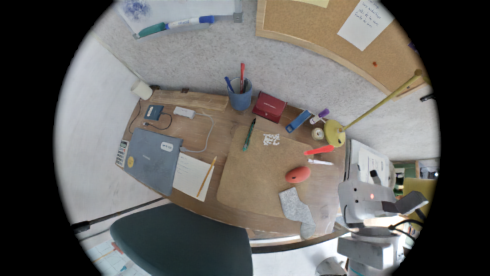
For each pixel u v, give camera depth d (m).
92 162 0.213
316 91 0.287
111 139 0.302
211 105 0.380
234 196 0.310
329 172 0.328
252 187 0.316
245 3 0.109
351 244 0.095
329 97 0.286
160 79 0.387
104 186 0.267
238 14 0.125
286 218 0.295
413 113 0.129
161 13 0.110
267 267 0.300
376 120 0.260
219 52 0.238
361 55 0.115
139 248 0.100
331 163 0.326
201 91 0.461
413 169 0.300
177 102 0.386
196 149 0.343
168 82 0.410
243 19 0.138
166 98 0.392
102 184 0.257
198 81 0.387
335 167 0.331
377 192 0.118
